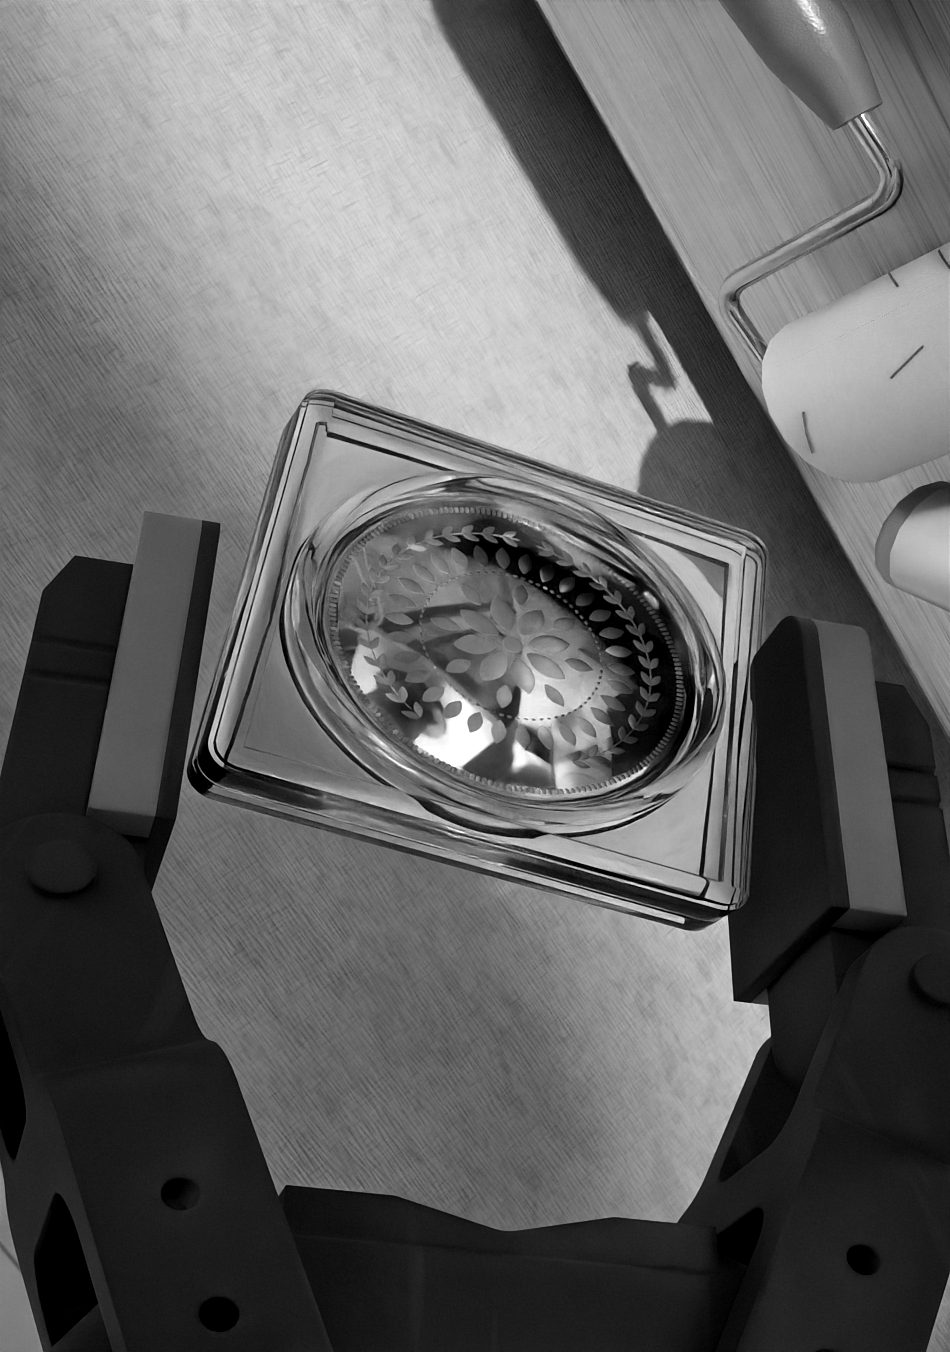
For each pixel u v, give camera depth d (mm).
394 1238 135
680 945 506
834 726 174
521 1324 132
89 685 162
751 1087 171
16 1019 136
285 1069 429
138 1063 132
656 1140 494
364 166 467
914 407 421
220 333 437
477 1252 135
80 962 140
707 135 469
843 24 407
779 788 178
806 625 182
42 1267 147
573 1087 479
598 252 512
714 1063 509
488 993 466
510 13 501
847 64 408
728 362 538
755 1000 178
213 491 432
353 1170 438
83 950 141
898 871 165
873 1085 150
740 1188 153
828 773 170
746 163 467
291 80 456
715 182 476
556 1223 472
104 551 414
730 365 539
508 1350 131
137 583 165
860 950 164
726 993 515
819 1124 142
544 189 502
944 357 408
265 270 446
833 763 171
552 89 507
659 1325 135
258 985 427
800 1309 132
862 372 425
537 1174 470
